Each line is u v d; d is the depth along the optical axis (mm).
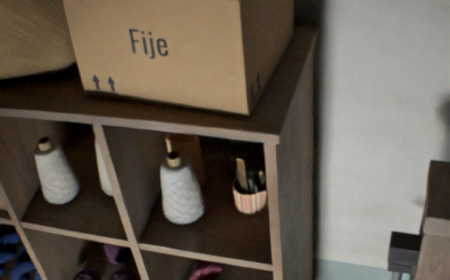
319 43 1231
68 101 1034
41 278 1603
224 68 925
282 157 1068
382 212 1570
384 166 1451
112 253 1643
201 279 1596
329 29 1201
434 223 963
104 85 1014
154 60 944
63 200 1336
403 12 1138
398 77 1256
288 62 1101
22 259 1638
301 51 1127
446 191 994
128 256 1672
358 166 1467
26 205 1341
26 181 1326
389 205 1546
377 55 1226
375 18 1161
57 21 990
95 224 1316
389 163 1441
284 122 988
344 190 1537
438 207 971
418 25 1153
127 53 946
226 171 1427
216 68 928
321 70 1281
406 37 1180
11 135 1233
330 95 1326
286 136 1077
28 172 1330
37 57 1032
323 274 1812
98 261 1699
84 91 1053
